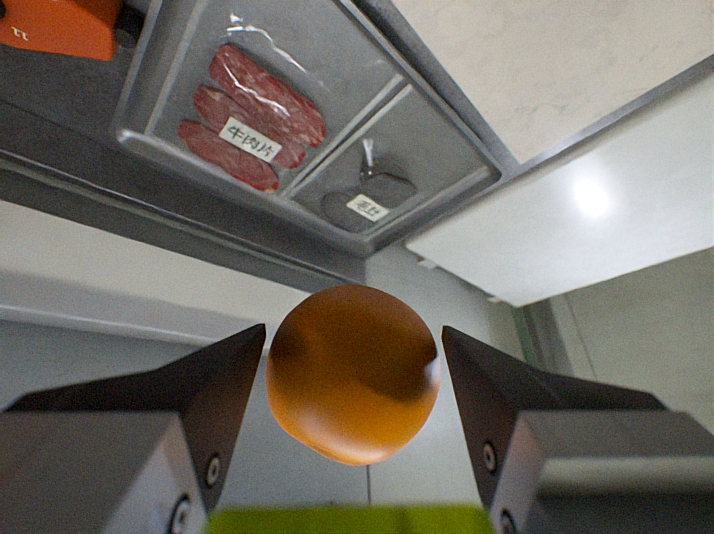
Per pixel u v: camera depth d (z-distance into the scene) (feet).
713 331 2.984
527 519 0.216
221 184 1.484
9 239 0.974
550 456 0.197
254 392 1.472
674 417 0.228
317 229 1.826
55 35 0.840
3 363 0.967
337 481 1.607
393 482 1.856
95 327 1.095
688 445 0.208
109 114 1.200
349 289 0.412
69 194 1.238
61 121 1.211
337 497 1.577
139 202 1.336
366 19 0.925
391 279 2.572
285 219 1.698
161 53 1.027
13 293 0.939
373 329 0.358
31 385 0.991
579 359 3.650
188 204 1.481
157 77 1.091
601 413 0.229
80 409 0.225
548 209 2.025
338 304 0.379
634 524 0.195
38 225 1.034
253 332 0.381
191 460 0.234
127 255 1.183
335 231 1.912
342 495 1.600
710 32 1.086
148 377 0.265
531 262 2.641
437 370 0.397
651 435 0.214
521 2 0.974
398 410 0.348
